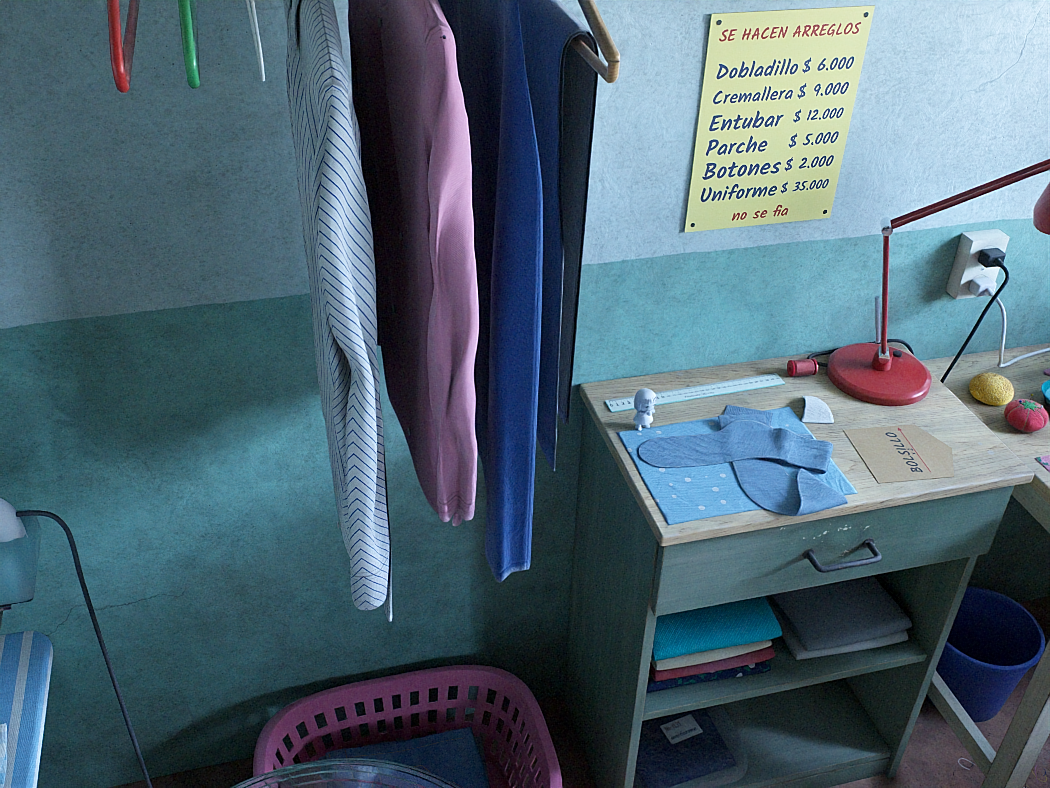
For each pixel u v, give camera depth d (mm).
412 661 2024
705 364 1790
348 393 1030
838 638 1830
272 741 1873
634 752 1781
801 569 1586
